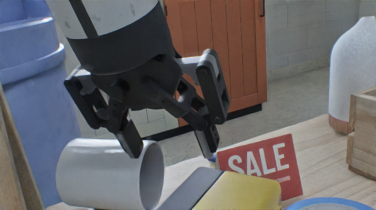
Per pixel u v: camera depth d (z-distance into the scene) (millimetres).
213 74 269
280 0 2750
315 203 347
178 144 1992
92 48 246
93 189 379
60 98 748
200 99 312
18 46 634
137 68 282
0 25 670
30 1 766
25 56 649
